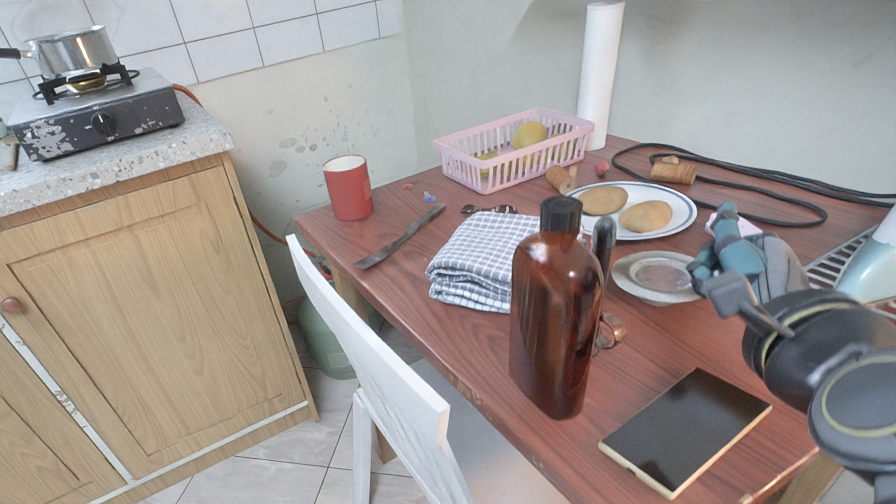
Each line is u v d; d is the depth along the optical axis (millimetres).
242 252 1136
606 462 442
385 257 775
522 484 795
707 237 698
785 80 765
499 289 600
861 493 919
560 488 448
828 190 751
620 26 872
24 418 1100
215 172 1018
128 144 969
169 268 1076
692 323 566
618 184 823
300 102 1566
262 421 1435
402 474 1353
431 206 904
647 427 453
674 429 447
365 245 823
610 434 452
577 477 434
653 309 594
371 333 523
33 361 1039
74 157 950
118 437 1231
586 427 474
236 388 1330
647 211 701
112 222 974
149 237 1023
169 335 1158
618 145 1003
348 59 1569
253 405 1397
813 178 785
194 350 1210
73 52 965
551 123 1019
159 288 1089
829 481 857
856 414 216
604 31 868
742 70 810
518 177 915
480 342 592
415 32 1562
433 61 1540
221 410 1344
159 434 1287
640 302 608
